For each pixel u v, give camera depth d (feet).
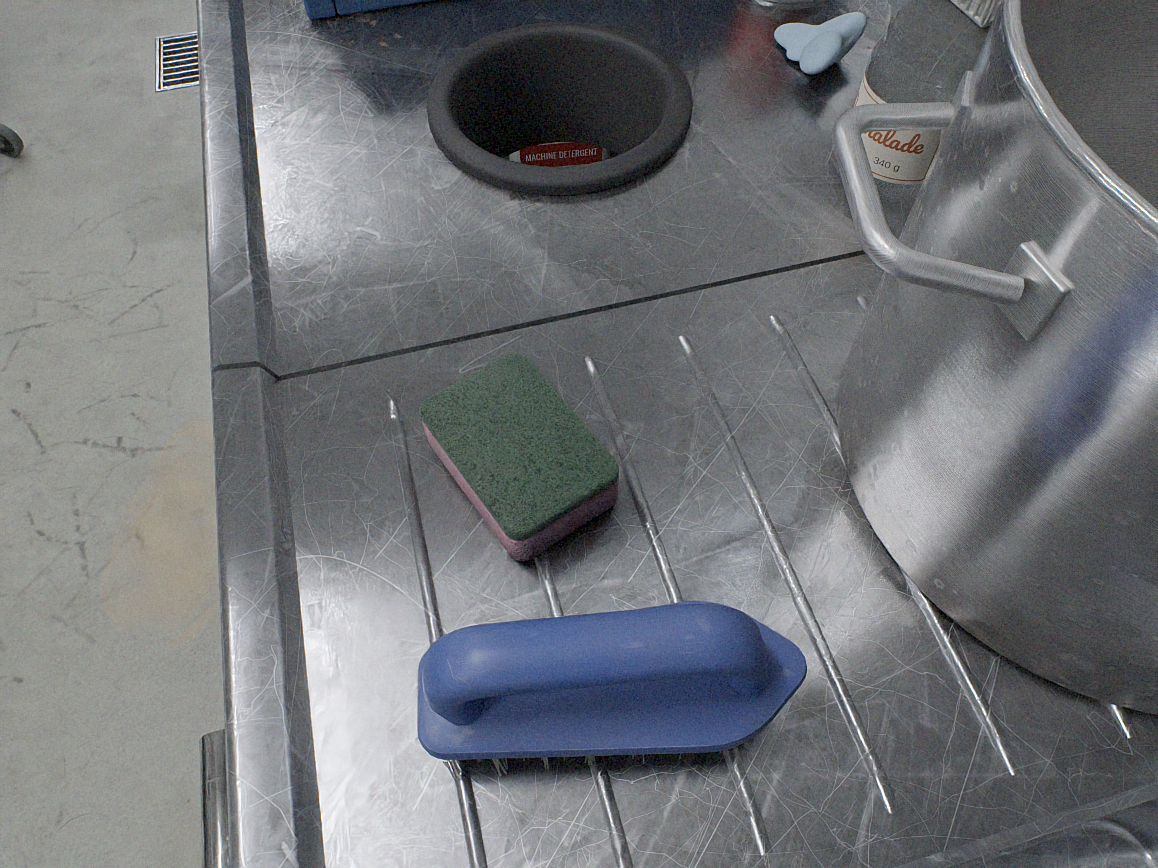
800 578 1.306
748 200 1.783
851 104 1.961
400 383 1.523
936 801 1.126
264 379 1.480
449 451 1.304
